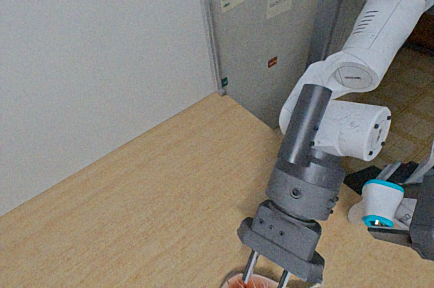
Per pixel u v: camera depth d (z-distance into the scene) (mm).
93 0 415
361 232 426
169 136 653
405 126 1413
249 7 805
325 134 269
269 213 306
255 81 1081
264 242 304
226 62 899
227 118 665
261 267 413
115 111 578
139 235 483
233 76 971
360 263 396
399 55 1852
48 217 542
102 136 599
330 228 438
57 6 391
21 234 524
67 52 440
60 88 471
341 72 315
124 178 582
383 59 283
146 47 526
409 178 490
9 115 445
